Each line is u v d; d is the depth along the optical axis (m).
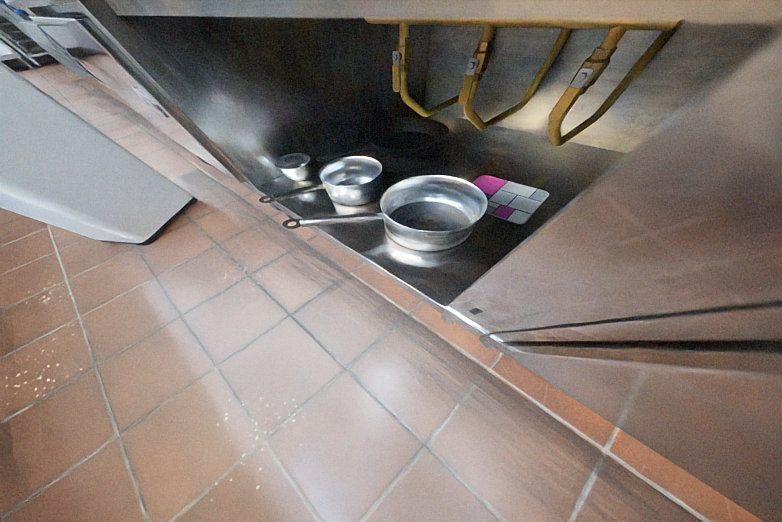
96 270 0.784
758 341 0.102
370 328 0.585
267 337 0.591
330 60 0.548
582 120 0.620
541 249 0.135
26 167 0.557
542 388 0.478
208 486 0.424
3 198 0.577
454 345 0.544
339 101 0.638
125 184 0.745
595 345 0.185
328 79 0.576
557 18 0.078
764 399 0.100
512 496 0.387
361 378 0.516
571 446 0.419
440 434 0.445
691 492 0.375
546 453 0.417
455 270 0.432
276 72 0.494
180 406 0.509
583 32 0.498
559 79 0.583
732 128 0.058
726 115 0.057
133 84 0.445
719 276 0.087
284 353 0.563
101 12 0.314
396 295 0.637
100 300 0.705
